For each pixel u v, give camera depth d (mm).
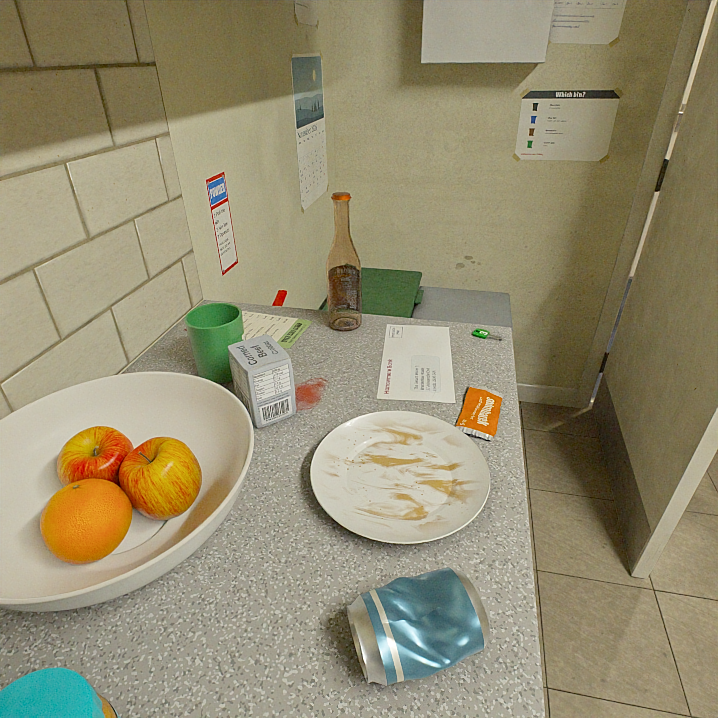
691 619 1295
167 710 352
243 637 397
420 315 1662
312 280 1660
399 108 1624
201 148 893
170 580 442
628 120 1497
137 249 744
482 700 355
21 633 400
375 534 461
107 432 490
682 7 1322
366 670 348
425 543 473
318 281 1732
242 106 1029
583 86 1476
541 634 1273
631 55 1407
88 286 652
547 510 1622
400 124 1650
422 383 700
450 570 403
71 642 394
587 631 1276
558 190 1653
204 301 948
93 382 551
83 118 610
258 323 864
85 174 624
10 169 519
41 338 585
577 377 2026
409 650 356
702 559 1451
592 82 1465
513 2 1284
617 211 1647
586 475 1755
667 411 1309
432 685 365
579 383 2039
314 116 1488
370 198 1811
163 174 788
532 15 1291
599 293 1814
